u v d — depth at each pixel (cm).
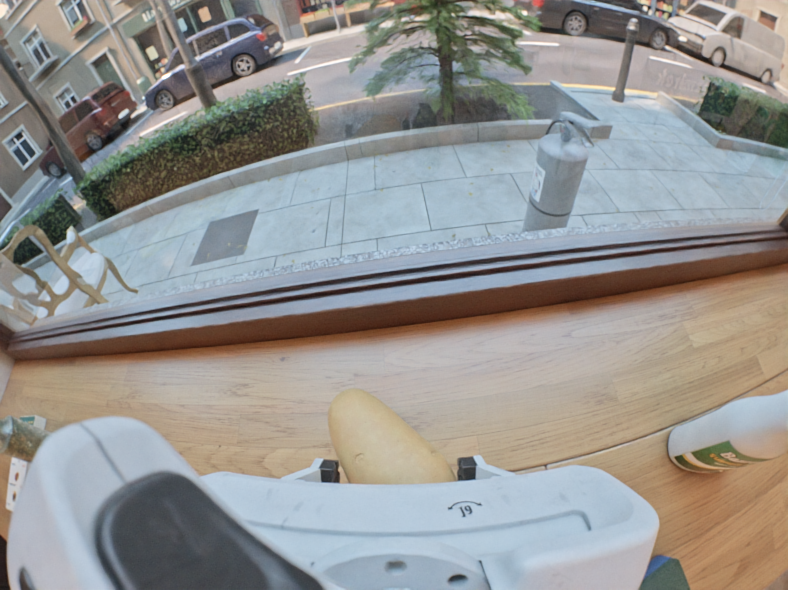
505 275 34.4
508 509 10.0
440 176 192.0
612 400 29.0
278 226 188.0
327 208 189.8
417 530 9.3
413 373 35.2
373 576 6.6
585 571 5.7
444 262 35.9
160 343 40.6
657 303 34.3
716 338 29.3
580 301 36.8
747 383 24.6
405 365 35.9
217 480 11.9
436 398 33.1
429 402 33.0
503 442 29.2
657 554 18.3
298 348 39.3
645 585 15.2
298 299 37.0
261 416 34.6
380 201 185.4
